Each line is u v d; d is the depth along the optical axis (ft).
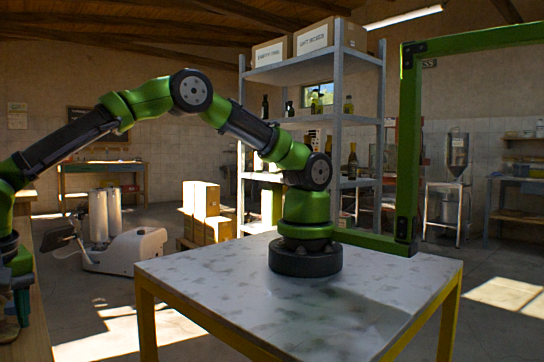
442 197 15.152
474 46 1.620
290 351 1.318
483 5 13.300
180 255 2.525
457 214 12.410
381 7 17.222
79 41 14.446
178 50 21.326
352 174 6.194
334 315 1.631
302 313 1.649
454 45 1.689
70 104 17.234
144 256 8.563
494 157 13.360
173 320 6.476
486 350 5.390
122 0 13.061
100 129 1.423
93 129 1.412
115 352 5.230
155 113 1.596
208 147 23.301
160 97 1.566
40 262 9.217
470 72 13.965
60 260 9.537
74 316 6.297
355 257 2.560
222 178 24.238
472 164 12.818
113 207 9.402
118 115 1.459
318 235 2.173
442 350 2.487
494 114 13.289
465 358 5.205
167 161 21.327
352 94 18.917
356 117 5.888
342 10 18.219
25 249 1.395
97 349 5.258
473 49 1.650
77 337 5.551
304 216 2.195
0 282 1.068
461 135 12.513
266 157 2.056
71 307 6.665
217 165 23.885
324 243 2.280
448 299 2.459
